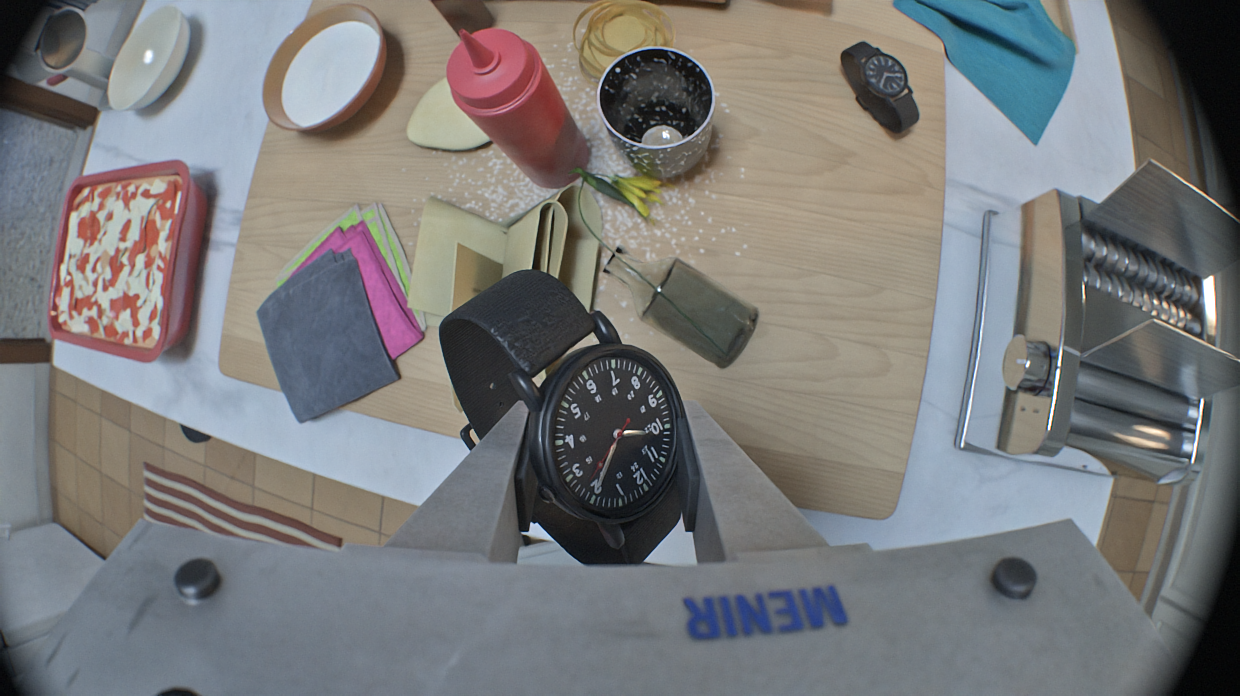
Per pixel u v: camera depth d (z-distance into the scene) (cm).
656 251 44.3
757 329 43.4
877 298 41.9
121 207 49.6
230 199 52.2
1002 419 35.1
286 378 47.7
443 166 46.7
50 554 130.0
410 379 47.4
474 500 10.2
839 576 5.8
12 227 162.9
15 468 138.3
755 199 43.2
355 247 46.6
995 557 5.6
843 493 42.6
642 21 41.4
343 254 46.5
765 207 43.1
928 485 43.2
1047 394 29.3
